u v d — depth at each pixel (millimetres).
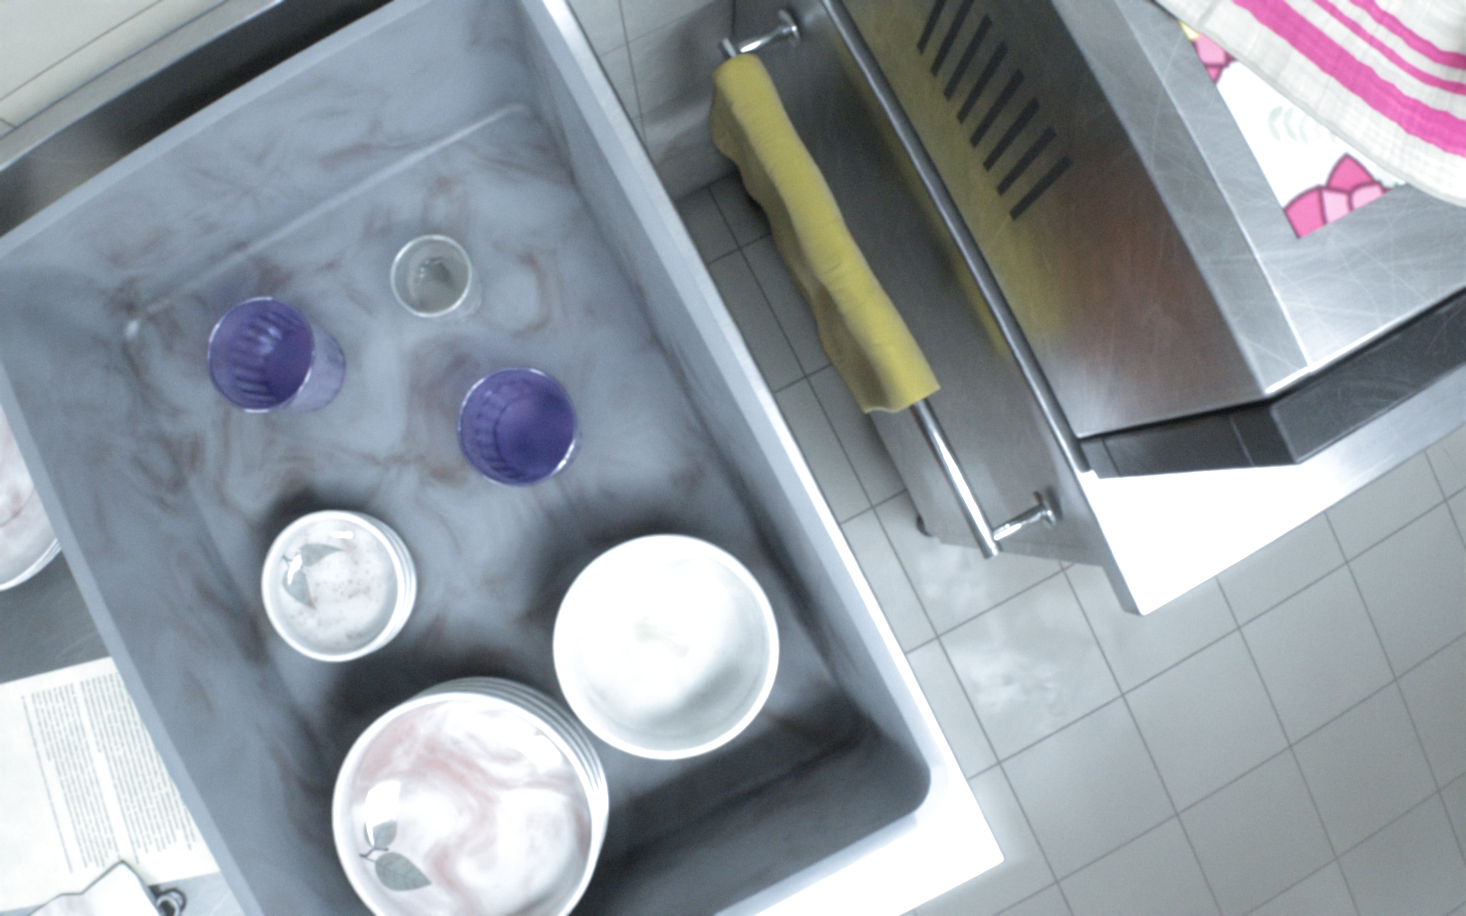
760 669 679
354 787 664
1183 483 754
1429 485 1606
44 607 749
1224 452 532
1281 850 1587
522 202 757
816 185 857
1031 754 1592
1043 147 564
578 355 753
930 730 599
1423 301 467
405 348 753
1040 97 538
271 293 754
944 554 1601
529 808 679
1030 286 686
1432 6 470
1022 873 1586
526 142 758
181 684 633
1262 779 1591
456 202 757
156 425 743
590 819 664
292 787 688
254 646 730
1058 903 1584
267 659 738
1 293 626
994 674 1595
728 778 744
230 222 714
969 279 769
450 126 748
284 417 751
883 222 929
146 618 632
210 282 755
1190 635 1598
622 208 637
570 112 641
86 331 707
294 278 755
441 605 747
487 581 748
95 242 649
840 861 597
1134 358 586
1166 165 469
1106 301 585
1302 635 1598
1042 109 543
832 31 778
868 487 1604
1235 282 467
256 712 693
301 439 751
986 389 878
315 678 746
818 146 1010
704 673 710
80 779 745
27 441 603
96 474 650
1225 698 1595
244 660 710
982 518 856
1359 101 468
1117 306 575
